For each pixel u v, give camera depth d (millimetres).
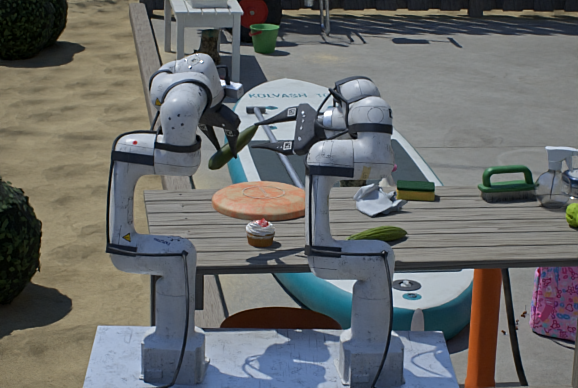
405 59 9203
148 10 10229
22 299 5349
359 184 5747
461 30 10099
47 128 7496
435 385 3153
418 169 6453
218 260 3422
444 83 8640
